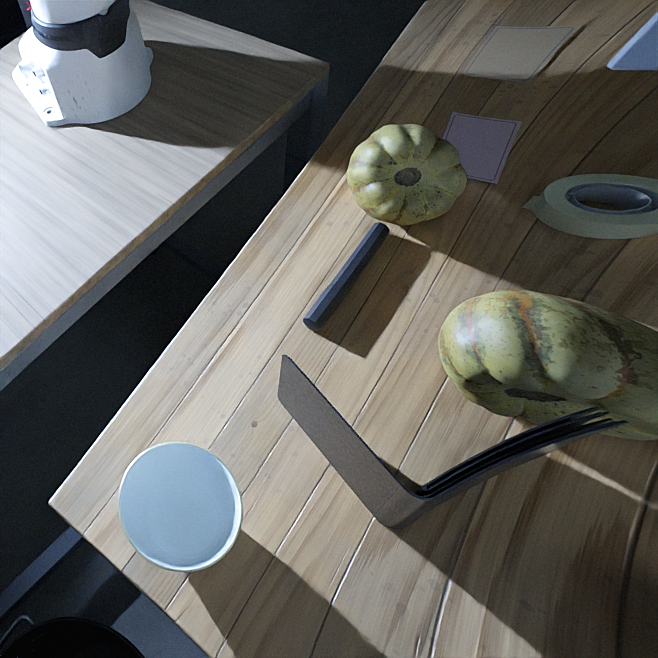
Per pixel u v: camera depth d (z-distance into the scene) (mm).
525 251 473
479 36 639
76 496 455
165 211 609
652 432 358
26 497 1217
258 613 373
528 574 361
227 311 518
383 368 447
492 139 548
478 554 367
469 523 376
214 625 376
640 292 441
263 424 449
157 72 759
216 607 381
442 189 462
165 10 845
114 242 602
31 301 585
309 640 360
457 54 631
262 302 514
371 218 534
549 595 357
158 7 856
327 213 552
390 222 497
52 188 679
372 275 499
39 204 669
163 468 414
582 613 354
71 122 743
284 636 363
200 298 1395
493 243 484
